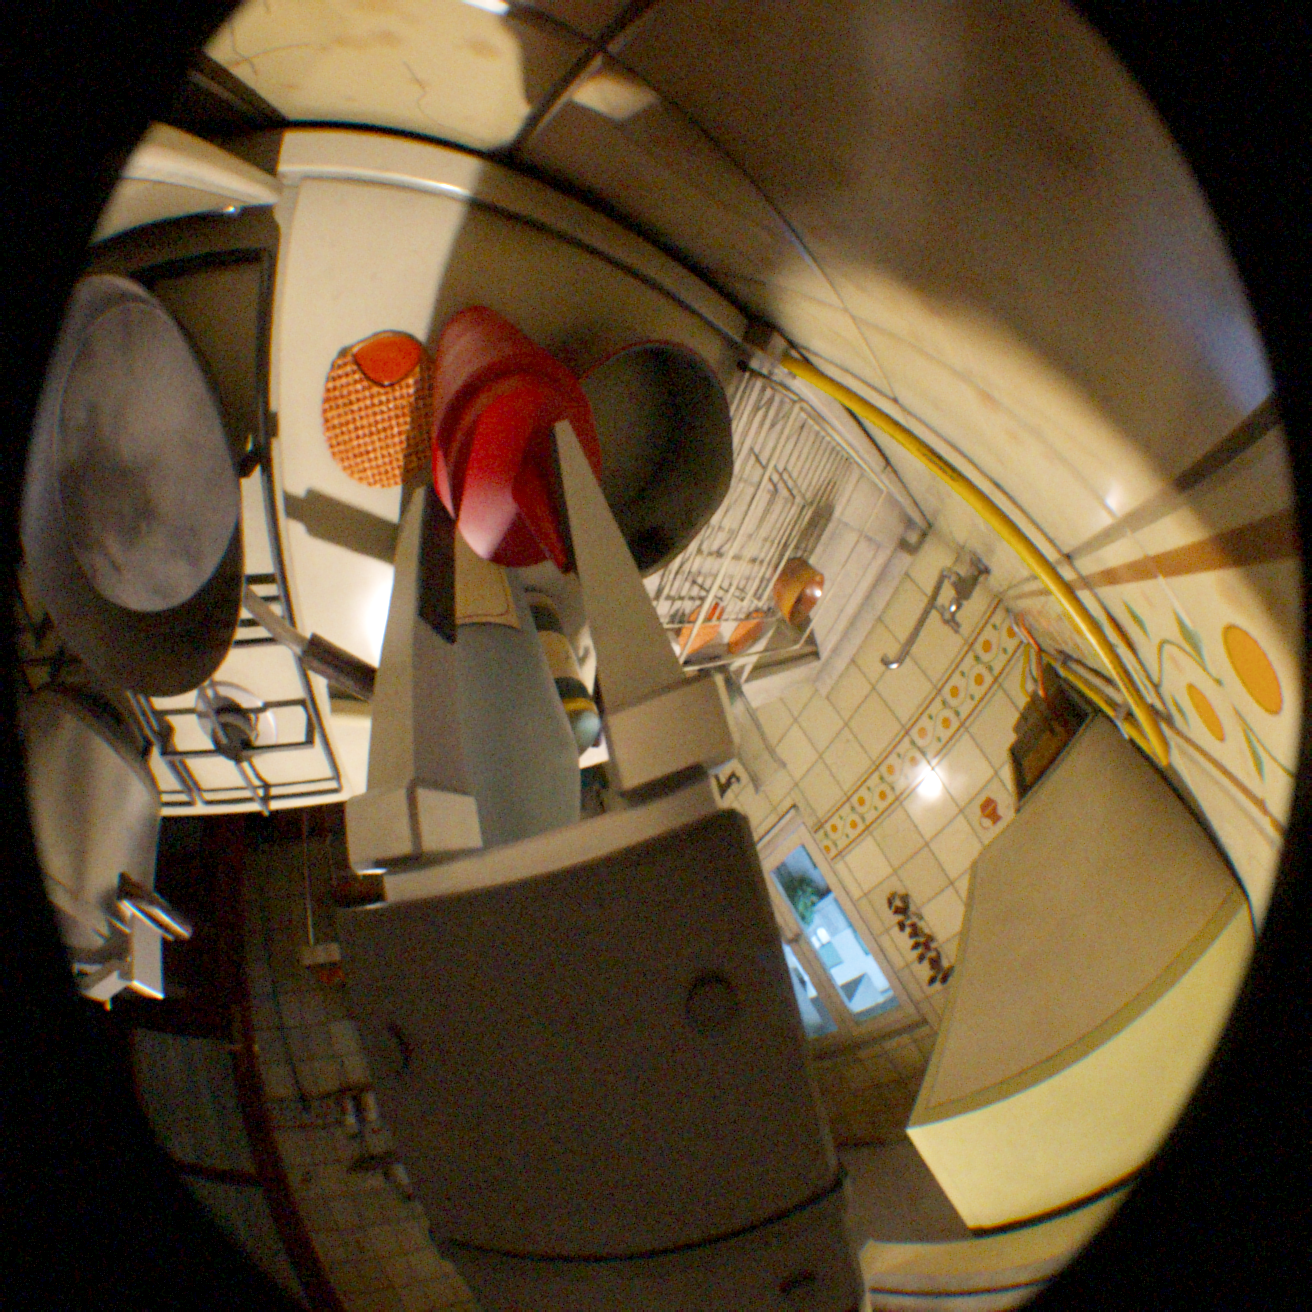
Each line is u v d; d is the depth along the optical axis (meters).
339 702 0.247
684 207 0.124
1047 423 0.067
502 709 0.130
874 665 1.034
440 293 0.154
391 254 0.123
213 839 0.586
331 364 0.134
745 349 0.301
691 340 0.266
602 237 0.170
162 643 0.096
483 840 0.109
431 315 0.159
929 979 0.739
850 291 0.113
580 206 0.152
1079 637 0.191
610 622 0.060
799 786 1.266
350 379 0.143
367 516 0.201
